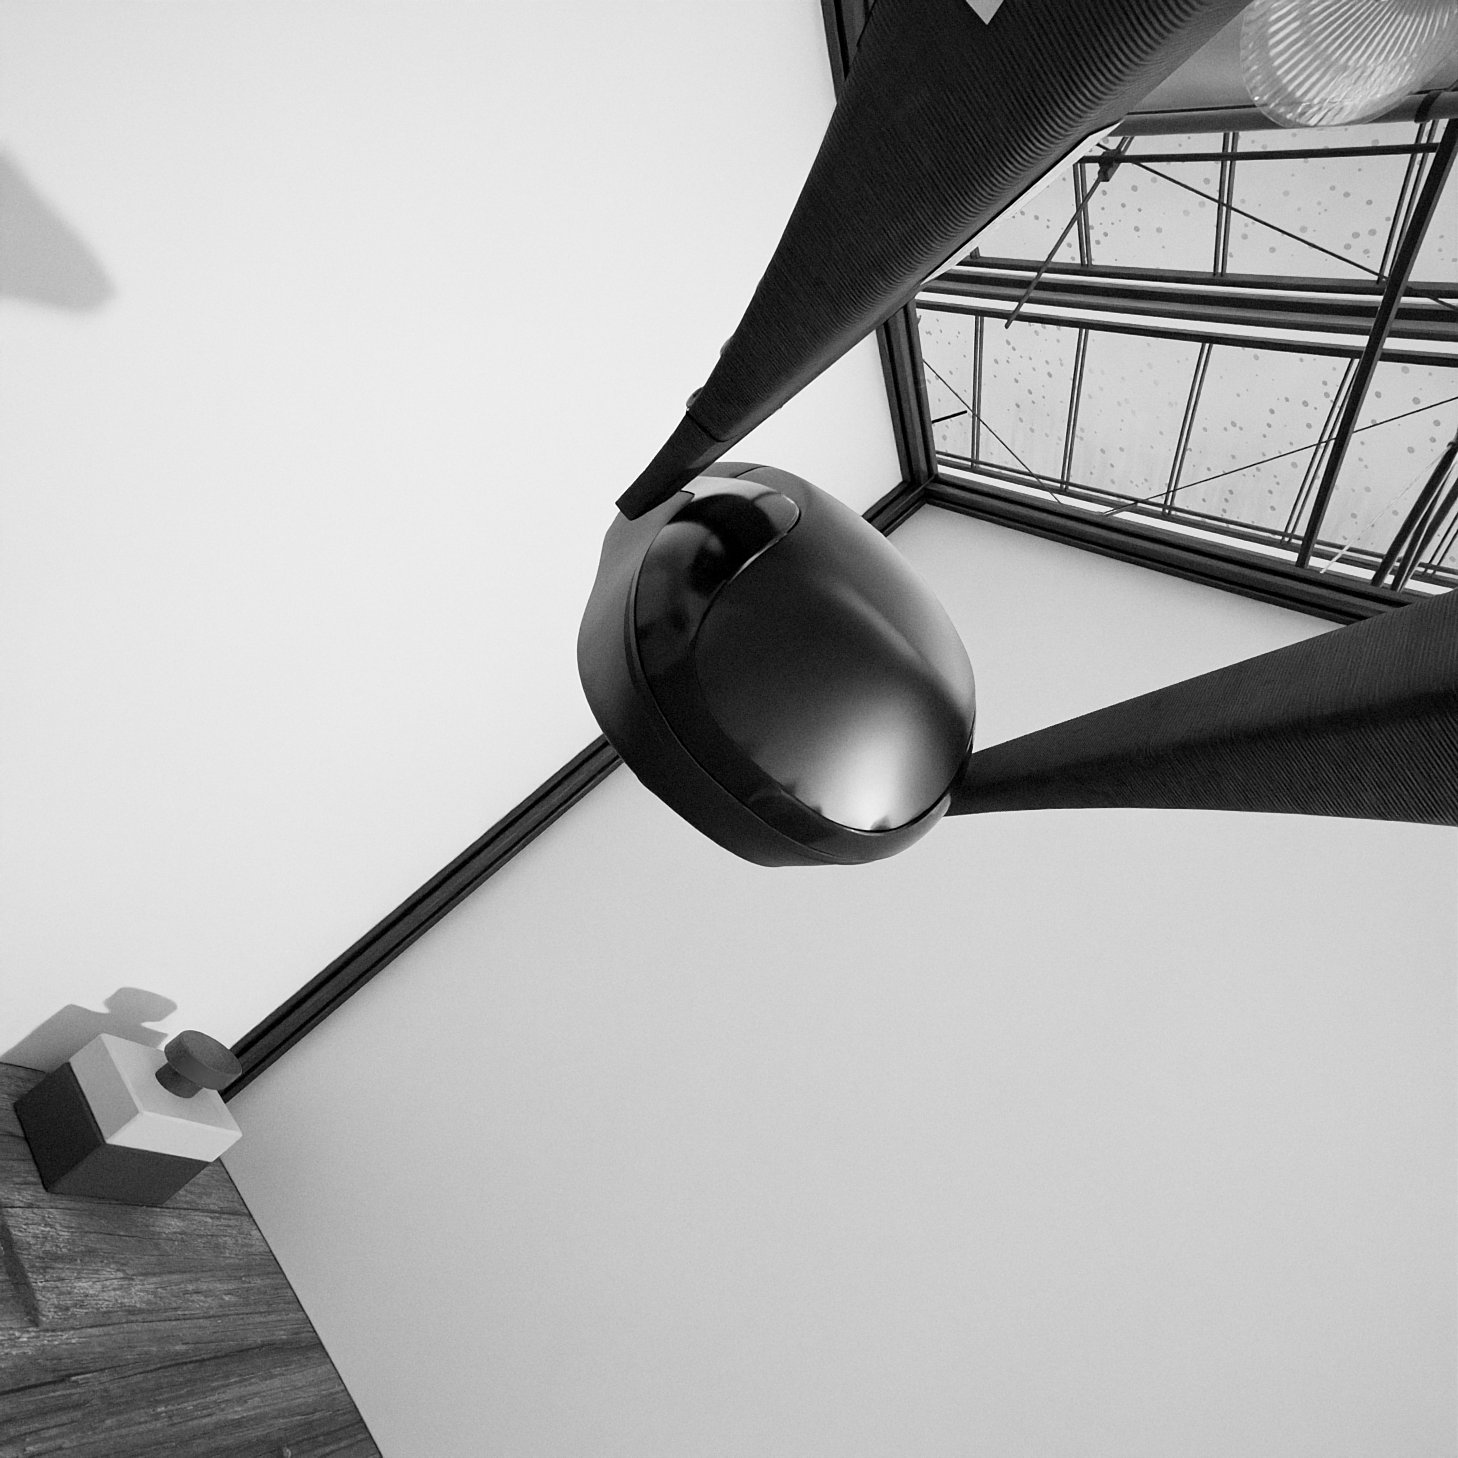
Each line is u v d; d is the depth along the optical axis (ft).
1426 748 0.289
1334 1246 1.226
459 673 1.767
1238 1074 1.375
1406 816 0.310
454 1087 1.770
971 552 2.193
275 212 1.182
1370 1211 1.237
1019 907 1.635
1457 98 7.290
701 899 1.851
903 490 2.315
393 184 1.249
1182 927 1.527
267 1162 1.798
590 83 1.342
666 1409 1.348
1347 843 1.526
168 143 1.086
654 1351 1.396
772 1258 1.422
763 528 0.354
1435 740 0.286
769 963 1.721
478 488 1.576
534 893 1.990
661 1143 1.582
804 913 1.761
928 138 0.250
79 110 1.030
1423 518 15.135
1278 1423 1.147
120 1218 1.462
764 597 0.339
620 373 1.631
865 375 2.035
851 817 0.369
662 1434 1.331
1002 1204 1.369
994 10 0.224
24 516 1.185
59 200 1.054
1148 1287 1.259
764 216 1.647
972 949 1.617
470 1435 1.408
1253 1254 1.246
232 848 1.653
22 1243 1.274
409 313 1.348
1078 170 16.732
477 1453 1.391
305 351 1.288
